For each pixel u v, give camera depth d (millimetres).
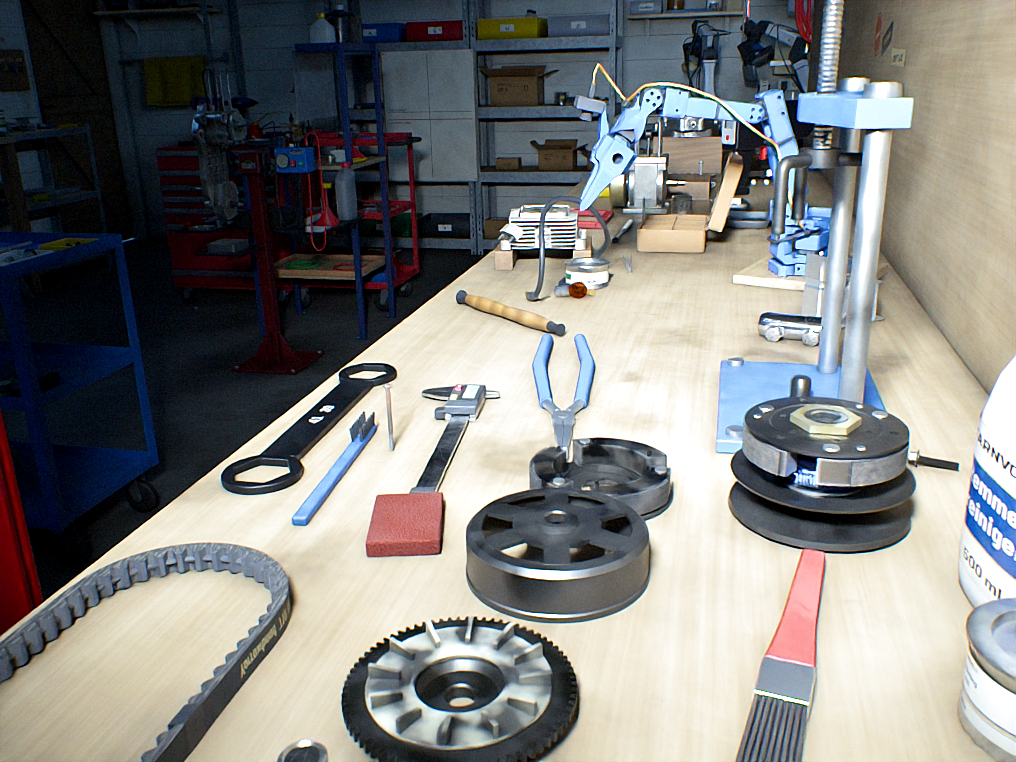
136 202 6901
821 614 512
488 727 406
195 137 3391
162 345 4247
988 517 489
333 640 501
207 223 3941
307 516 628
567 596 506
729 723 430
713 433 765
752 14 5552
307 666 479
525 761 396
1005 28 839
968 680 418
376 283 4641
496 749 398
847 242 825
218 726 437
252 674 474
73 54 6248
